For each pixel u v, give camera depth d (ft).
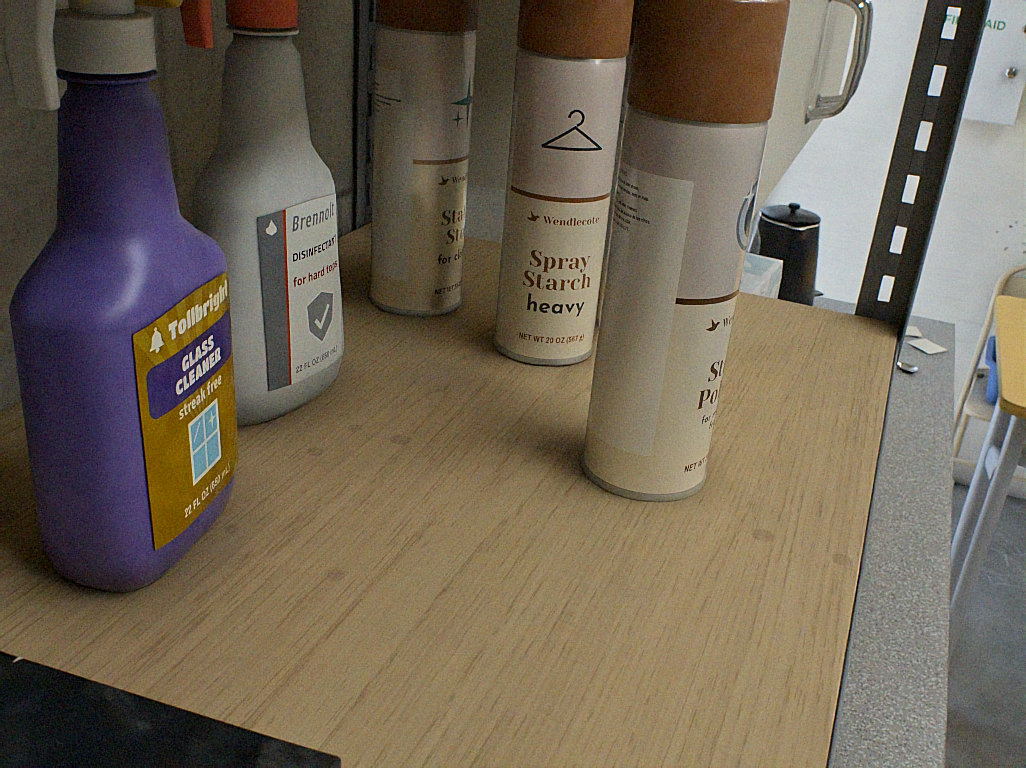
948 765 7.361
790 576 1.517
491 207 3.828
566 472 1.741
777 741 1.213
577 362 2.141
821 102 3.901
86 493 1.261
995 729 7.728
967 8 2.197
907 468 5.143
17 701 0.893
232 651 1.282
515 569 1.483
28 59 1.046
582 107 1.892
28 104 1.076
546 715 1.224
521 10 1.890
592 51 1.849
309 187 1.688
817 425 1.971
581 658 1.320
